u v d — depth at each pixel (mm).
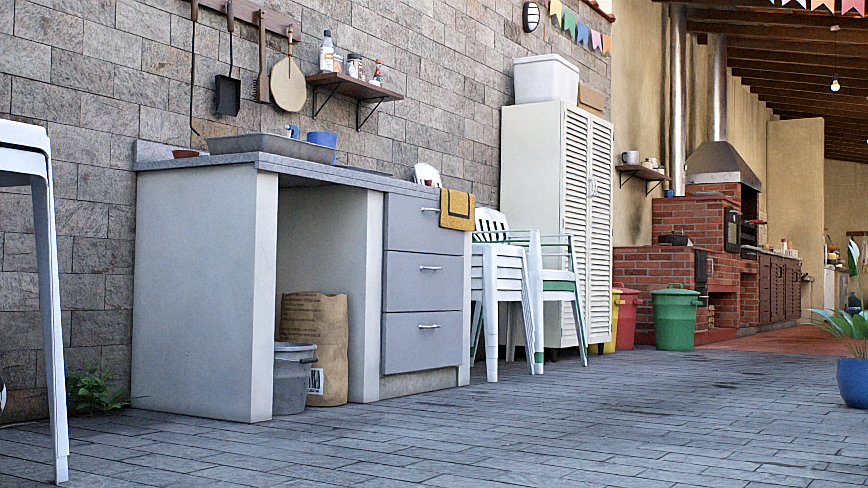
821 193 12217
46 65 2763
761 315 9226
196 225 2890
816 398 3658
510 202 5355
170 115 3196
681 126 8211
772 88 11561
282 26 3688
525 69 5363
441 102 4841
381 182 3293
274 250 2820
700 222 7803
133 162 3044
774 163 12569
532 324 4432
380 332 3325
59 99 2804
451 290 3740
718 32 8774
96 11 2929
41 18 2751
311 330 3156
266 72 3630
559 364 5068
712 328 7719
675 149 8210
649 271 6975
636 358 5619
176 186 2950
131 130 3050
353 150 4147
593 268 5596
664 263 6913
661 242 7412
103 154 2946
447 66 4900
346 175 3108
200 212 2882
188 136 3270
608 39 6970
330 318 3147
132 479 1937
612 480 2013
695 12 8389
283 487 1882
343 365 3179
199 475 1985
